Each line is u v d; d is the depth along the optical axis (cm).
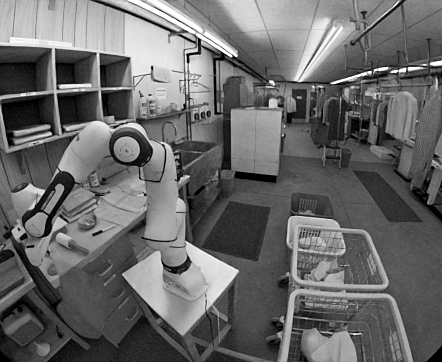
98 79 96.6
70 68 102.0
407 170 268.1
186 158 212.6
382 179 287.8
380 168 340.4
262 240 183.7
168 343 80.8
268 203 255.7
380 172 320.4
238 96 389.1
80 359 54.8
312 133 626.5
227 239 187.9
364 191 257.7
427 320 52.7
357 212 208.3
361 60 322.3
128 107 130.1
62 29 89.5
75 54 85.4
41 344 44.0
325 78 730.4
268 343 80.1
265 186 307.2
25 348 37.6
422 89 264.1
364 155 434.7
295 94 999.8
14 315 44.0
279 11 162.6
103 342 71.9
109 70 129.5
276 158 306.0
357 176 314.5
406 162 274.4
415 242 129.4
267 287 126.3
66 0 84.5
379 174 311.8
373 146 456.0
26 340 40.7
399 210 189.8
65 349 57.1
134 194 116.9
